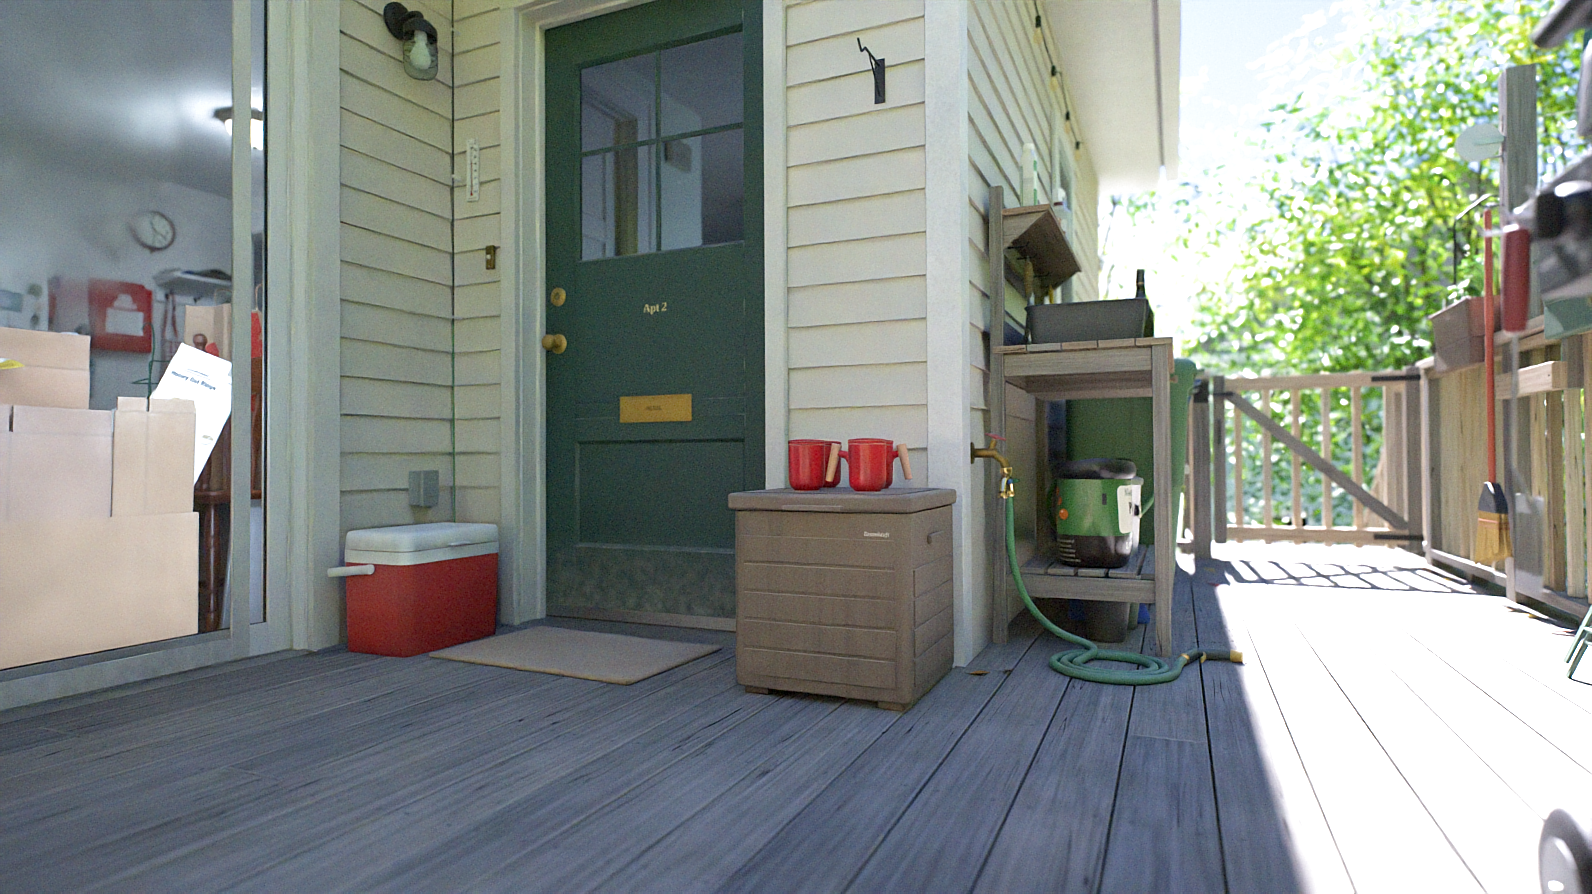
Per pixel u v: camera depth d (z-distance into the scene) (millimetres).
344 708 1859
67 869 1138
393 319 2723
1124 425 3228
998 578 2461
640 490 2751
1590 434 2591
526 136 2841
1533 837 1207
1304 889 1063
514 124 2799
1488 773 1448
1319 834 1216
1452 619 2796
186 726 1742
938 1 2242
